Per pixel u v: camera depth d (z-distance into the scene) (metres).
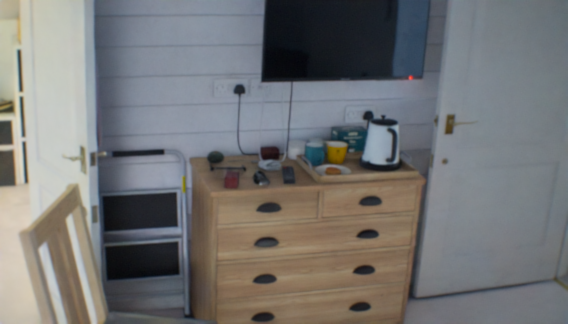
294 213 3.304
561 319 3.831
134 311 3.772
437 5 3.654
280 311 3.457
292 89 3.609
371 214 3.404
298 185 3.271
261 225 3.281
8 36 5.368
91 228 2.950
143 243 3.578
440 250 3.927
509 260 4.089
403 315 3.645
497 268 4.083
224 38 3.442
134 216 3.541
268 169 3.429
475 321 3.797
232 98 3.548
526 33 3.642
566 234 4.189
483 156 3.807
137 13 3.304
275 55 3.383
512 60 3.669
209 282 3.359
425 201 3.834
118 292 3.734
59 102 2.978
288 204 3.282
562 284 4.195
